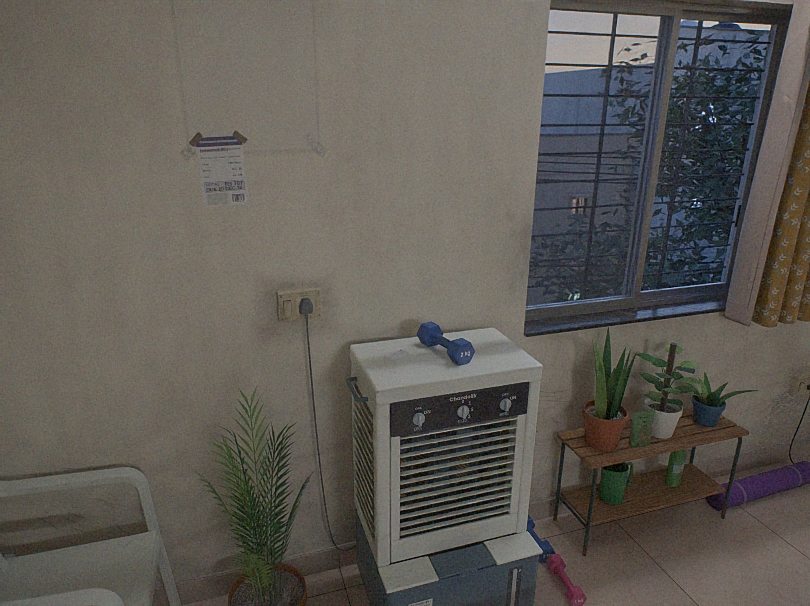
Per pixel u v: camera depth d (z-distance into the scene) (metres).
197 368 1.816
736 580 2.187
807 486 2.733
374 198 1.823
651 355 2.417
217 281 1.750
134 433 1.818
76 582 1.629
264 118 1.646
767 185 2.209
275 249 1.775
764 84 2.354
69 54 1.454
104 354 1.713
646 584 2.167
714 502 2.568
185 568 2.032
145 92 1.532
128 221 1.619
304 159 1.717
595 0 1.951
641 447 2.252
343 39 1.646
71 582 1.629
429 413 1.666
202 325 1.778
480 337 1.950
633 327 2.336
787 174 2.191
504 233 2.011
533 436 1.826
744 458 2.818
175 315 1.742
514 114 1.883
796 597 2.112
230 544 2.059
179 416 1.847
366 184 1.801
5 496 1.656
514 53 1.818
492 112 1.857
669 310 2.400
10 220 1.527
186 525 1.979
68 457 1.776
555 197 2.159
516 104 1.874
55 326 1.645
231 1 1.529
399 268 1.927
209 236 1.701
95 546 1.762
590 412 2.265
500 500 2.023
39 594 1.588
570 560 2.280
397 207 1.857
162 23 1.495
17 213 1.527
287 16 1.582
